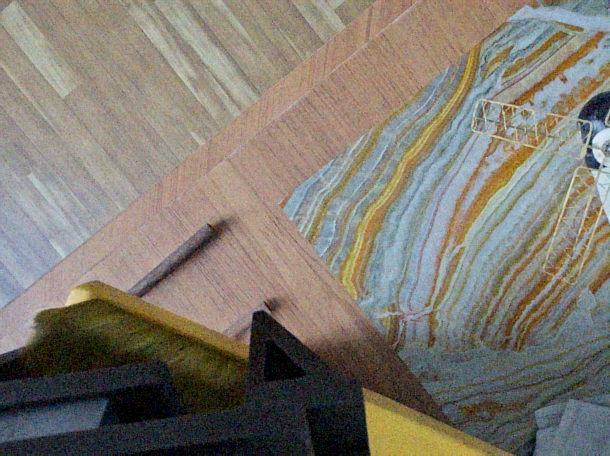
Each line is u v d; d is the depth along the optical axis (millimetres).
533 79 432
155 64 1179
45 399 110
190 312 463
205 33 1169
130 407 113
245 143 447
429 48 434
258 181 449
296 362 144
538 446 452
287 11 1158
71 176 1210
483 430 463
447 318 454
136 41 1175
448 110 436
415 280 452
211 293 461
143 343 157
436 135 439
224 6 1161
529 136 436
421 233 447
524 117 435
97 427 105
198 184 451
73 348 149
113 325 160
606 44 427
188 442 95
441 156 440
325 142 444
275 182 449
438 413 465
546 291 449
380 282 453
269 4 1158
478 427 463
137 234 457
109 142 1200
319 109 442
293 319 461
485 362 457
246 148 447
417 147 440
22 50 1185
